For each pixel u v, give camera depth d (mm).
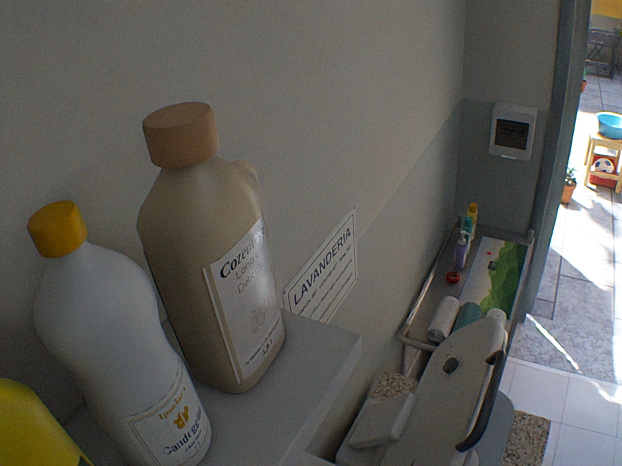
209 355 446
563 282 3060
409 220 1549
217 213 376
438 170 1785
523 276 1871
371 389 1619
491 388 892
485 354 1045
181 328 440
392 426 1062
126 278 311
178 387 368
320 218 936
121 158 471
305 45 741
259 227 434
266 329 484
